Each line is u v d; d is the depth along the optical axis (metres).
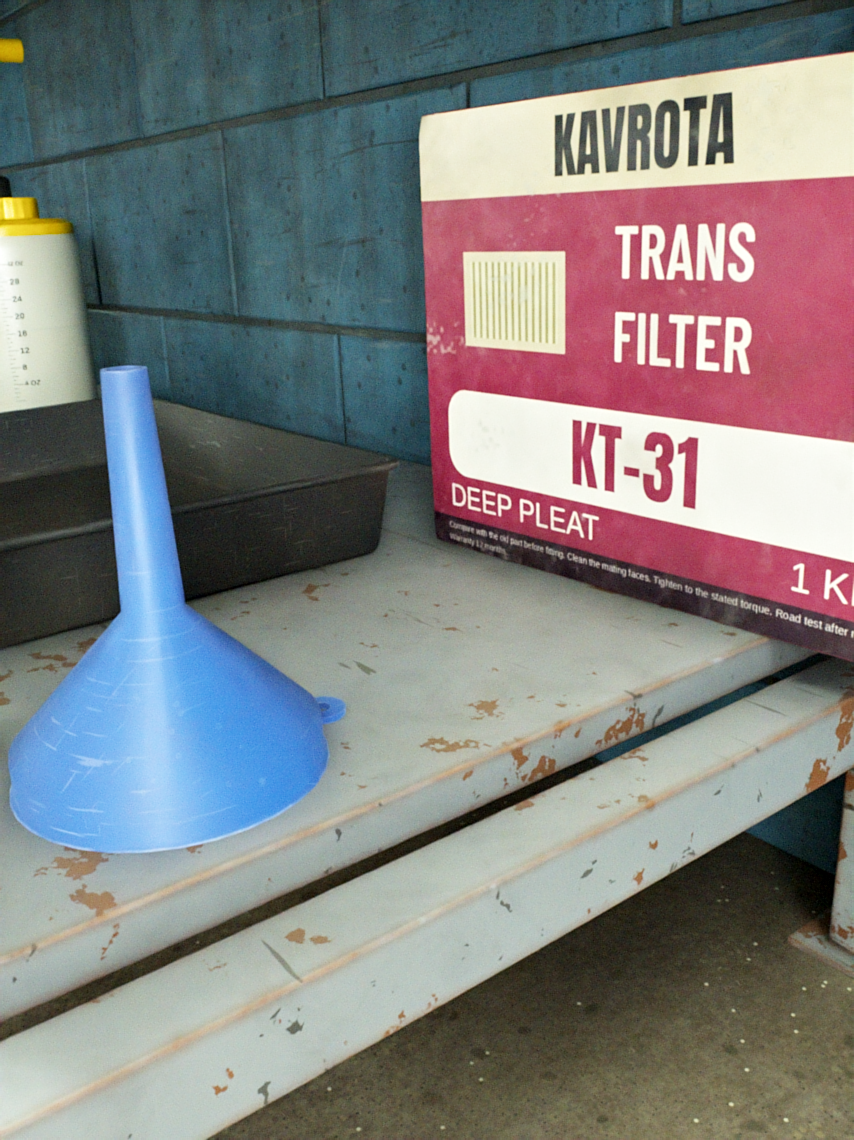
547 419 0.598
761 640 0.518
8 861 0.360
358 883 0.378
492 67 0.791
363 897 0.370
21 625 0.546
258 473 0.800
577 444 0.584
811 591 0.495
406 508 0.781
